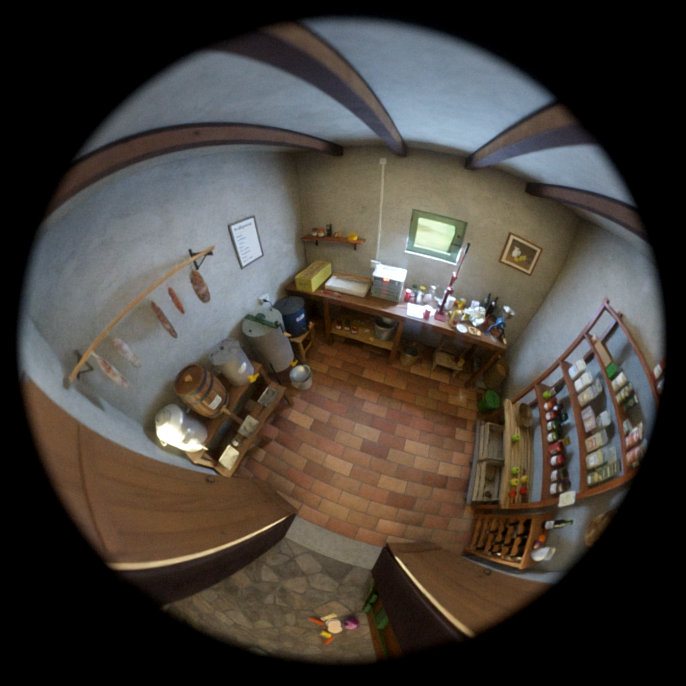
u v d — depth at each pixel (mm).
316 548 999
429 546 835
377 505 1308
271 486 1424
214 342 1440
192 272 820
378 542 1033
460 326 1683
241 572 668
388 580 526
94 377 433
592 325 481
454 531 979
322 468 1585
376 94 281
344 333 2456
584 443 345
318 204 1813
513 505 649
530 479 772
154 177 442
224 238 1194
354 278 2167
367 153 1215
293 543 1021
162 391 985
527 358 1539
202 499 486
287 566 824
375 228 1804
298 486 1446
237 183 1037
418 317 1765
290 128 634
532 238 1037
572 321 848
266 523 694
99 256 350
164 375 996
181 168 568
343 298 2017
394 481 1465
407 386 2218
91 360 414
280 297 2202
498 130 255
